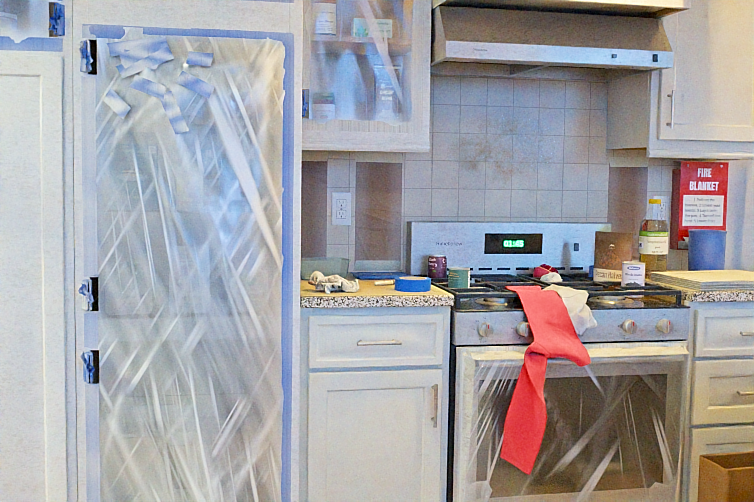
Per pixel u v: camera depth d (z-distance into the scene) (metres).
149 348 2.500
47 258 2.457
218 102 2.457
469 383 2.699
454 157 3.342
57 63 2.423
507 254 3.333
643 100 3.182
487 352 2.730
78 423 2.519
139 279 2.491
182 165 2.464
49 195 2.445
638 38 2.980
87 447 2.527
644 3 2.834
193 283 2.480
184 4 2.489
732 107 3.177
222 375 2.499
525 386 2.702
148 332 2.497
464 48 2.831
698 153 3.180
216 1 2.506
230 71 2.466
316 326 2.647
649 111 3.143
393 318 2.692
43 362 2.483
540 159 3.410
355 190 3.276
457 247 3.292
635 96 3.239
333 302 2.644
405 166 3.308
